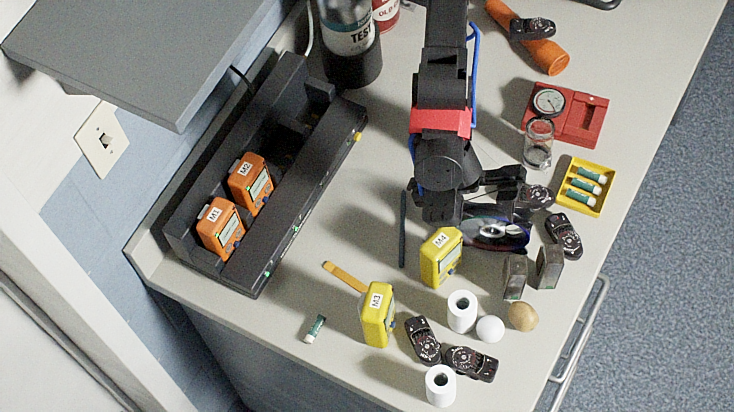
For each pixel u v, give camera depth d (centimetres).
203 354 200.7
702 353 236.1
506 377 147.4
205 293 158.0
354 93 173.7
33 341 169.7
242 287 153.8
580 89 170.1
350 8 156.2
